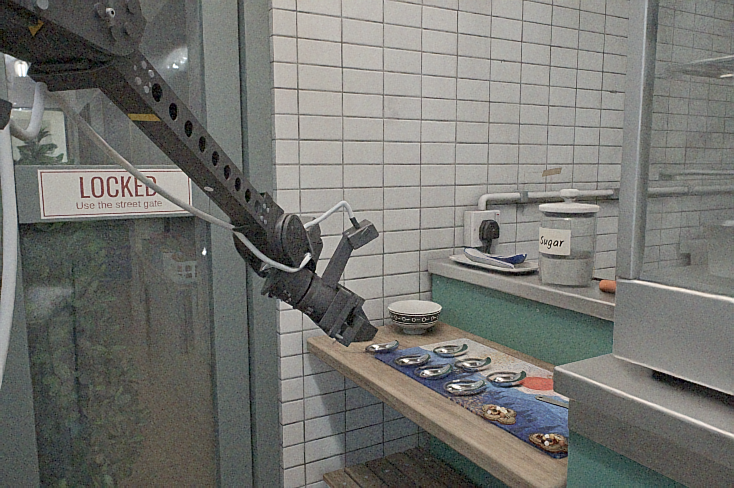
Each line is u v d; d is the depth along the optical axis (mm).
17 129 365
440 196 1375
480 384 908
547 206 1041
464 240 1419
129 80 462
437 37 1320
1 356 340
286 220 743
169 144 545
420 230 1358
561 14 1497
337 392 1298
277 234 738
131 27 421
